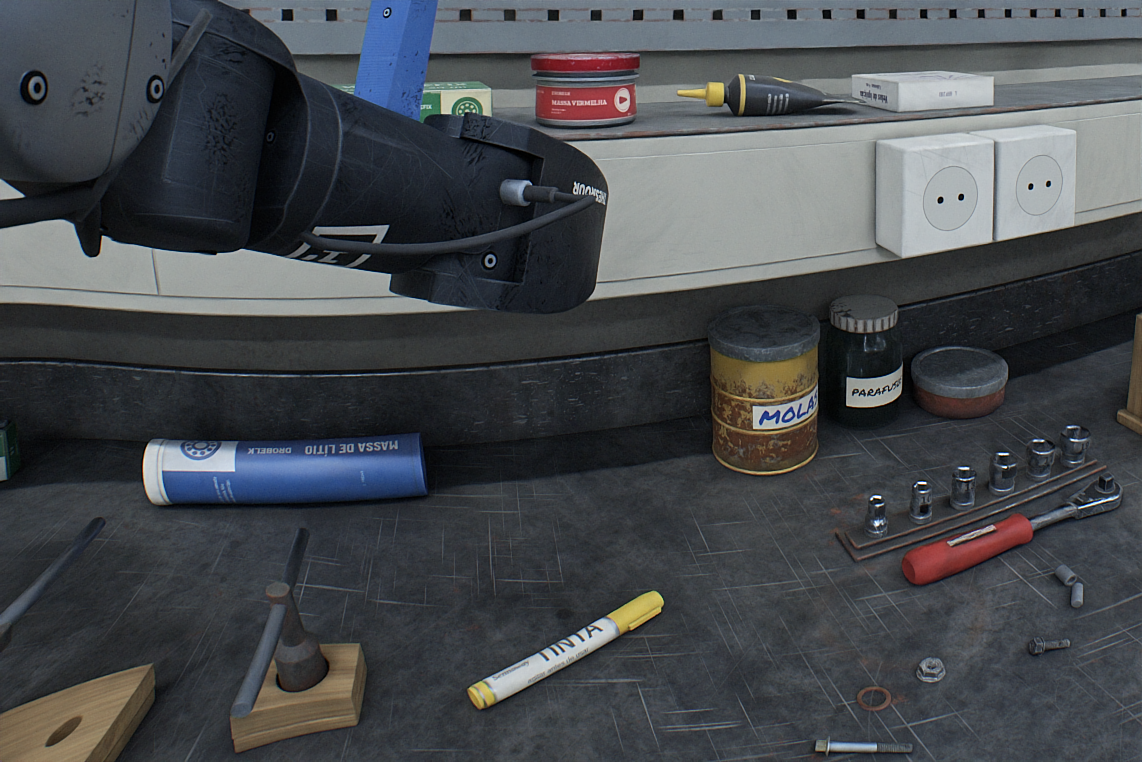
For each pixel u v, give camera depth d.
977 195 0.547
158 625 0.298
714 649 0.363
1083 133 0.646
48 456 0.419
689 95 0.573
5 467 0.388
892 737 0.284
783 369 0.575
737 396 0.576
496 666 0.328
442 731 0.268
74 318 0.470
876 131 0.568
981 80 0.622
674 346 0.668
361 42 0.572
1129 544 0.434
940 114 0.589
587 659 0.346
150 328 0.500
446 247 0.233
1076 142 0.643
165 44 0.150
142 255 0.371
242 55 0.190
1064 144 0.580
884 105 0.613
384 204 0.237
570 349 0.645
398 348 0.587
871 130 0.566
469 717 0.282
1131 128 0.670
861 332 0.645
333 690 0.263
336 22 0.565
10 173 0.106
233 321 0.533
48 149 0.107
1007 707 0.296
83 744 0.227
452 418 0.588
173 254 0.380
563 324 0.644
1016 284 0.817
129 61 0.134
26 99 0.101
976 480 0.549
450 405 0.589
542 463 0.574
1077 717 0.278
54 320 0.461
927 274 0.788
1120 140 0.664
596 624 0.365
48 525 0.354
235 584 0.343
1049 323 0.835
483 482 0.535
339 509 0.461
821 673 0.341
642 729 0.290
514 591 0.404
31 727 0.233
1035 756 0.256
